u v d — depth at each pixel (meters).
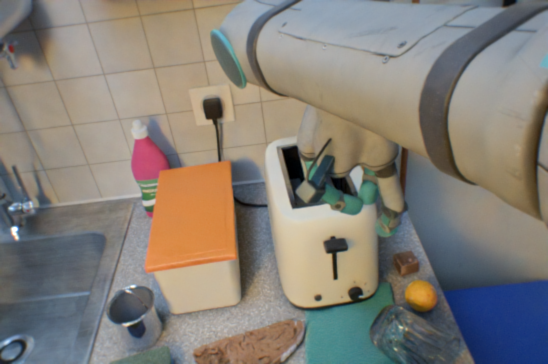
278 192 0.750
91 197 1.117
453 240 1.251
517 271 1.328
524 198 0.163
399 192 0.517
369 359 0.708
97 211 1.085
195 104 0.975
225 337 0.773
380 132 0.240
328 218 0.691
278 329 0.753
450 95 0.178
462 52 0.179
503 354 1.087
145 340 0.762
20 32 0.889
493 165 0.167
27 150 1.037
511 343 1.106
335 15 0.281
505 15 0.187
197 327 0.795
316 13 0.299
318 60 0.266
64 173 1.075
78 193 1.109
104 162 1.061
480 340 1.121
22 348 1.017
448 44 0.192
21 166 1.061
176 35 0.901
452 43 0.187
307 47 0.278
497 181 0.170
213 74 0.949
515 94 0.153
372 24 0.245
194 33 0.900
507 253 1.286
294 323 0.759
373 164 0.487
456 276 1.332
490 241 1.258
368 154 0.485
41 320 1.073
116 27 0.889
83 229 1.039
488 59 0.171
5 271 1.084
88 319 0.835
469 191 1.158
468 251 1.277
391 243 0.896
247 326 0.785
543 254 1.292
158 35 0.900
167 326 0.805
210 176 0.916
